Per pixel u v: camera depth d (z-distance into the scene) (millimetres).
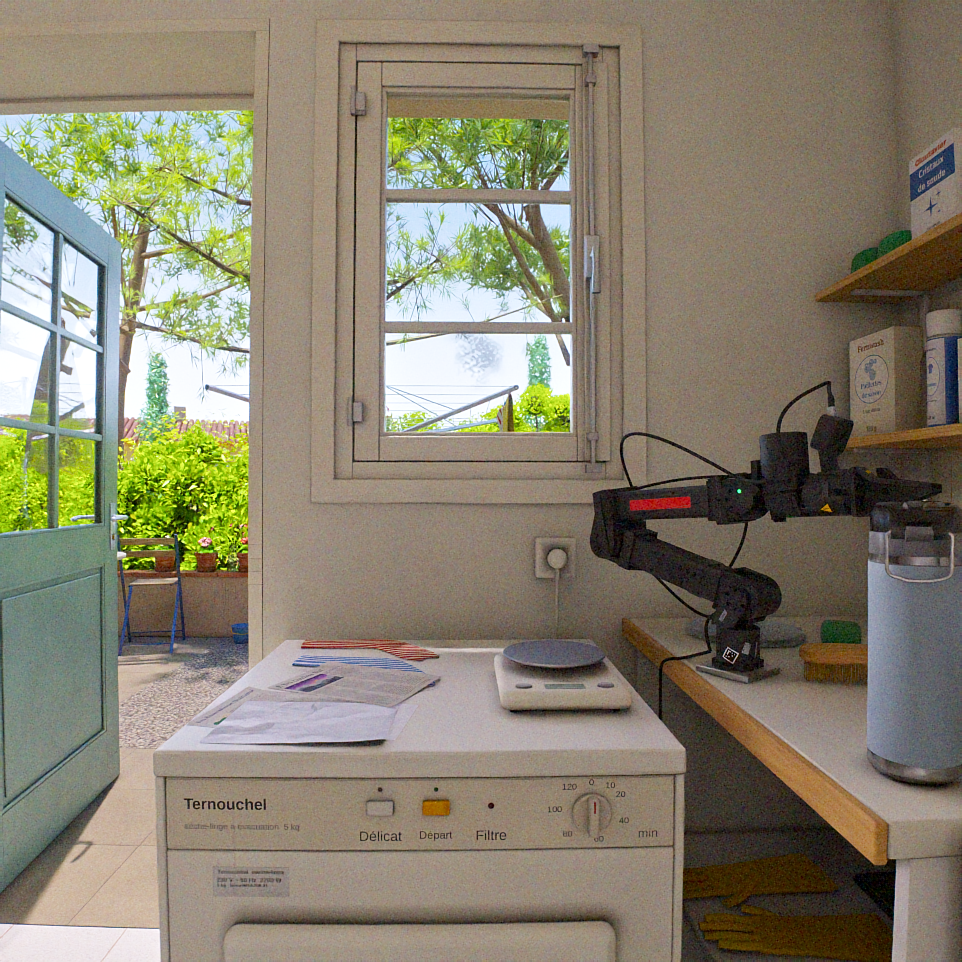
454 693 926
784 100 1391
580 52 1381
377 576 1363
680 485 1380
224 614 5032
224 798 715
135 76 1508
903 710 576
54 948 1548
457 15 1375
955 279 1232
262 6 1366
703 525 1380
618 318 1379
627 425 1366
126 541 4517
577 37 1369
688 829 1353
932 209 1103
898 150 1390
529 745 735
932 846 511
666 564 1033
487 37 1364
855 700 818
